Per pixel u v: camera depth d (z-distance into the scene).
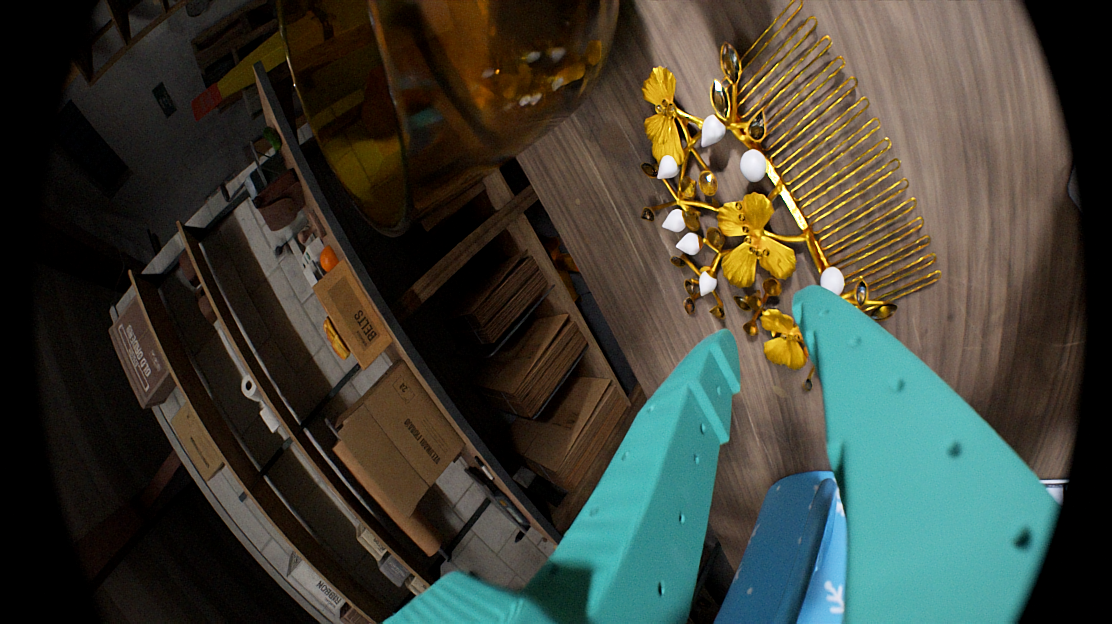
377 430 1.169
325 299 1.037
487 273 1.937
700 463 0.053
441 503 1.872
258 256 1.392
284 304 1.471
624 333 0.185
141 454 1.166
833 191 0.078
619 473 0.051
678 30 0.085
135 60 0.950
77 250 0.817
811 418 0.124
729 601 0.129
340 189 1.688
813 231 0.088
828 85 0.065
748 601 0.116
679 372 0.063
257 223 1.393
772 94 0.077
